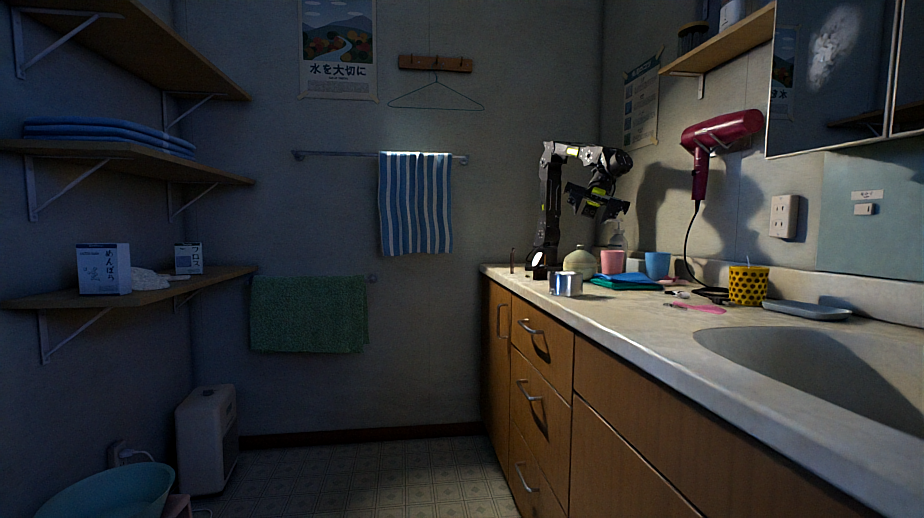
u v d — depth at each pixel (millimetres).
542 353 960
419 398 1715
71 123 857
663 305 819
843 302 750
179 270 1240
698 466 453
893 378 565
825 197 786
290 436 1650
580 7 1658
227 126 1521
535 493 1017
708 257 1104
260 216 1565
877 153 700
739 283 821
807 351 634
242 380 1611
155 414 1346
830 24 648
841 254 758
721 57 1011
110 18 905
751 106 965
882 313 689
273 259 1586
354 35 1549
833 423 331
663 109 1290
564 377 829
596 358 691
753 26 854
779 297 877
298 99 1546
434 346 1703
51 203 952
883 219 692
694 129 1030
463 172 1654
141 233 1279
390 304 1663
